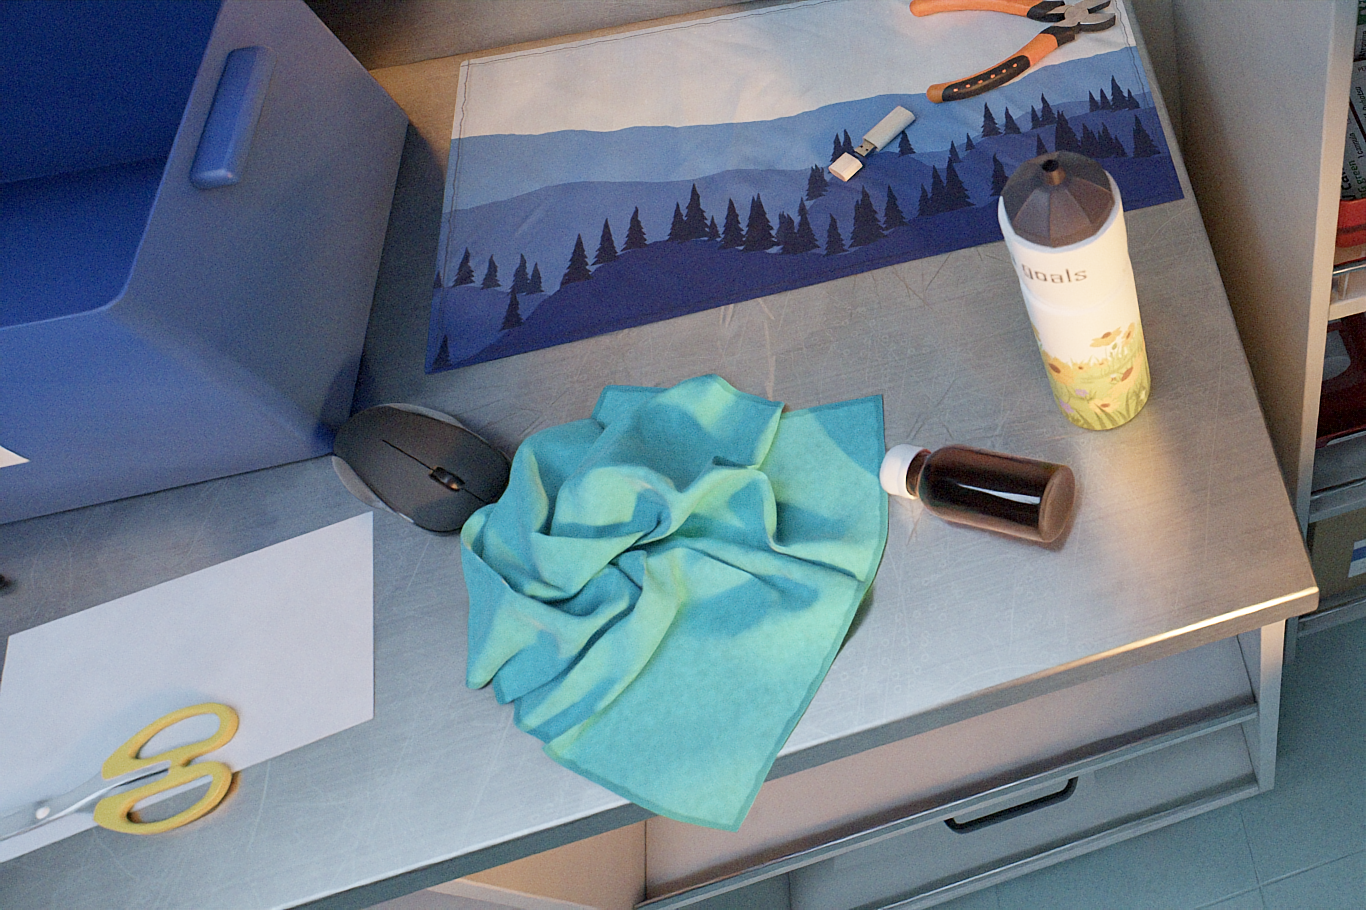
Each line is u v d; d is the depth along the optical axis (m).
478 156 0.834
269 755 0.609
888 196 0.827
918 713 0.634
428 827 0.594
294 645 0.641
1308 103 0.648
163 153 0.823
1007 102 0.881
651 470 0.652
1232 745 1.348
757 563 0.660
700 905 1.029
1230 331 0.776
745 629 0.639
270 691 0.627
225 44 0.674
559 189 0.820
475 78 0.875
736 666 0.642
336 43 0.780
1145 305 0.785
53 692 0.623
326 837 0.590
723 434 0.716
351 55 0.795
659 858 0.949
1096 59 0.910
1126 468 0.718
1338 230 0.795
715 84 0.881
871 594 0.669
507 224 0.802
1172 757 1.338
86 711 0.618
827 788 0.982
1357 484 1.081
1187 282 0.797
